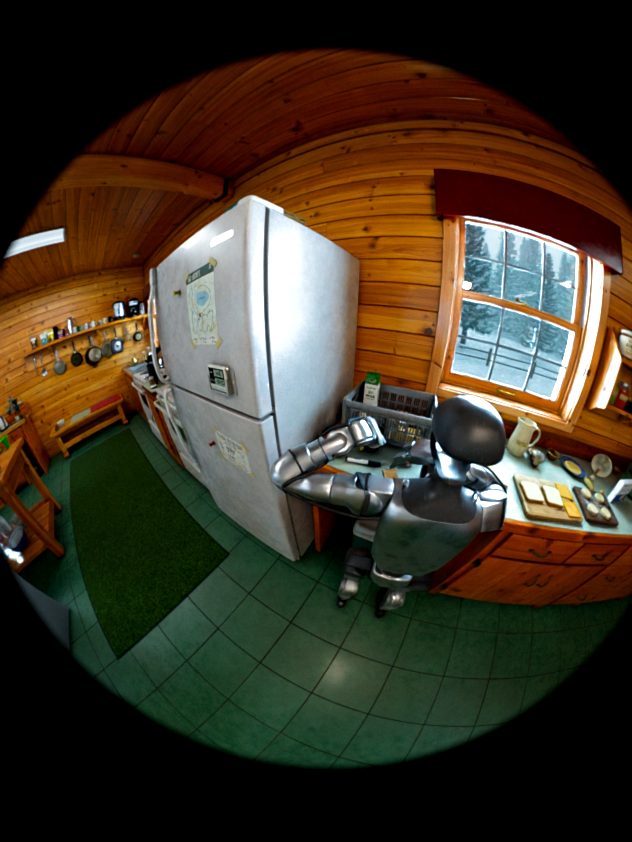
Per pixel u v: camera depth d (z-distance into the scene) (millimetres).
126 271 1855
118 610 407
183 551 995
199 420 781
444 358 921
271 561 1080
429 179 526
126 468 1560
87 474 1277
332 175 697
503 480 581
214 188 818
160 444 2052
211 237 369
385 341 1038
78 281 1142
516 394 855
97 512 961
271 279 444
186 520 1234
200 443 893
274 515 789
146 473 1576
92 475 1297
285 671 455
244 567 1009
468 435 215
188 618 598
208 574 902
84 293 1327
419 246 740
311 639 644
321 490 377
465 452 215
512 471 641
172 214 1084
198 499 1452
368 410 807
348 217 809
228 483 911
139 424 2410
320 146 590
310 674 453
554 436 702
